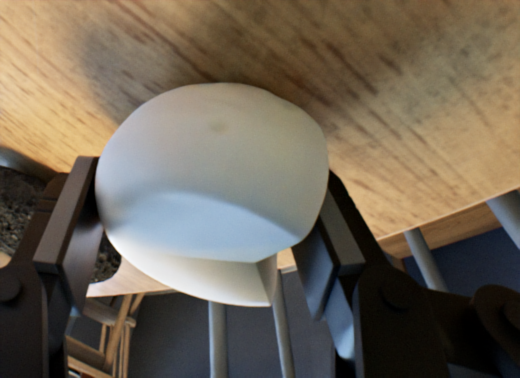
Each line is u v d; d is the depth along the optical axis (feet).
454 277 2.548
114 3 0.294
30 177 0.472
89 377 3.226
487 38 0.205
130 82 0.332
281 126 0.203
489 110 0.229
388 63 0.242
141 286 0.651
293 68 0.271
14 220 0.400
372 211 0.327
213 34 0.279
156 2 0.281
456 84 0.229
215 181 0.178
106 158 0.234
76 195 0.233
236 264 0.197
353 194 0.322
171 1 0.276
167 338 5.113
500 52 0.206
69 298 0.184
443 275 2.645
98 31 0.313
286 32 0.258
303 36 0.255
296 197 0.173
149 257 0.229
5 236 0.405
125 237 0.228
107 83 0.342
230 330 4.282
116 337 3.703
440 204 0.293
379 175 0.298
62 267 0.173
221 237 0.189
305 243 0.201
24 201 0.416
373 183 0.306
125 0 0.289
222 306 0.978
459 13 0.205
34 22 0.334
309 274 0.188
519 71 0.206
